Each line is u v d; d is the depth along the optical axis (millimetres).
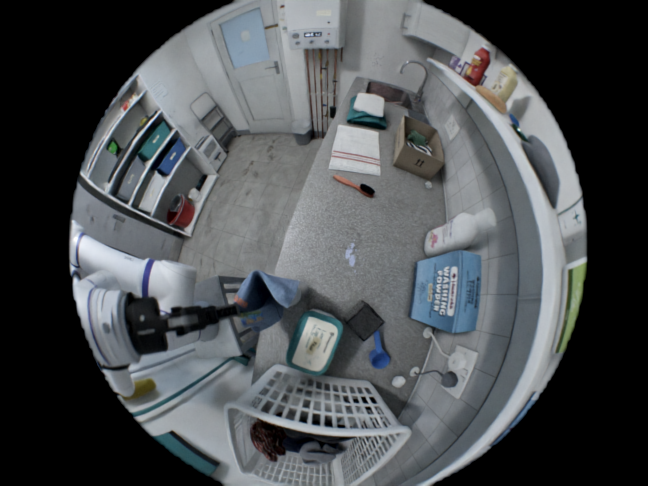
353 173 561
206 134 1363
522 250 168
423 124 508
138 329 62
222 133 1632
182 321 103
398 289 458
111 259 149
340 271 474
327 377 378
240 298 221
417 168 530
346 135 612
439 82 462
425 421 212
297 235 501
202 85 813
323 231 504
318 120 1525
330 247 492
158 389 212
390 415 198
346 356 409
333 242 495
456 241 325
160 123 571
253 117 1546
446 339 349
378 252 488
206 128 1249
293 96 1213
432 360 363
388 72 751
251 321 236
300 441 259
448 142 507
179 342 307
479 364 185
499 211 250
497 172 245
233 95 1137
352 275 471
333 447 257
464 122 360
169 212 1199
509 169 198
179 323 103
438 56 343
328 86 1050
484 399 102
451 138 469
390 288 460
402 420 299
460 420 114
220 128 1545
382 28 316
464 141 388
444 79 406
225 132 1587
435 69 456
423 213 524
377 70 764
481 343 213
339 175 558
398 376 371
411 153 473
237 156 1728
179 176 1215
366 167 561
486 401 94
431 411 225
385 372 390
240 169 1664
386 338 421
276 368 363
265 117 1550
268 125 1681
